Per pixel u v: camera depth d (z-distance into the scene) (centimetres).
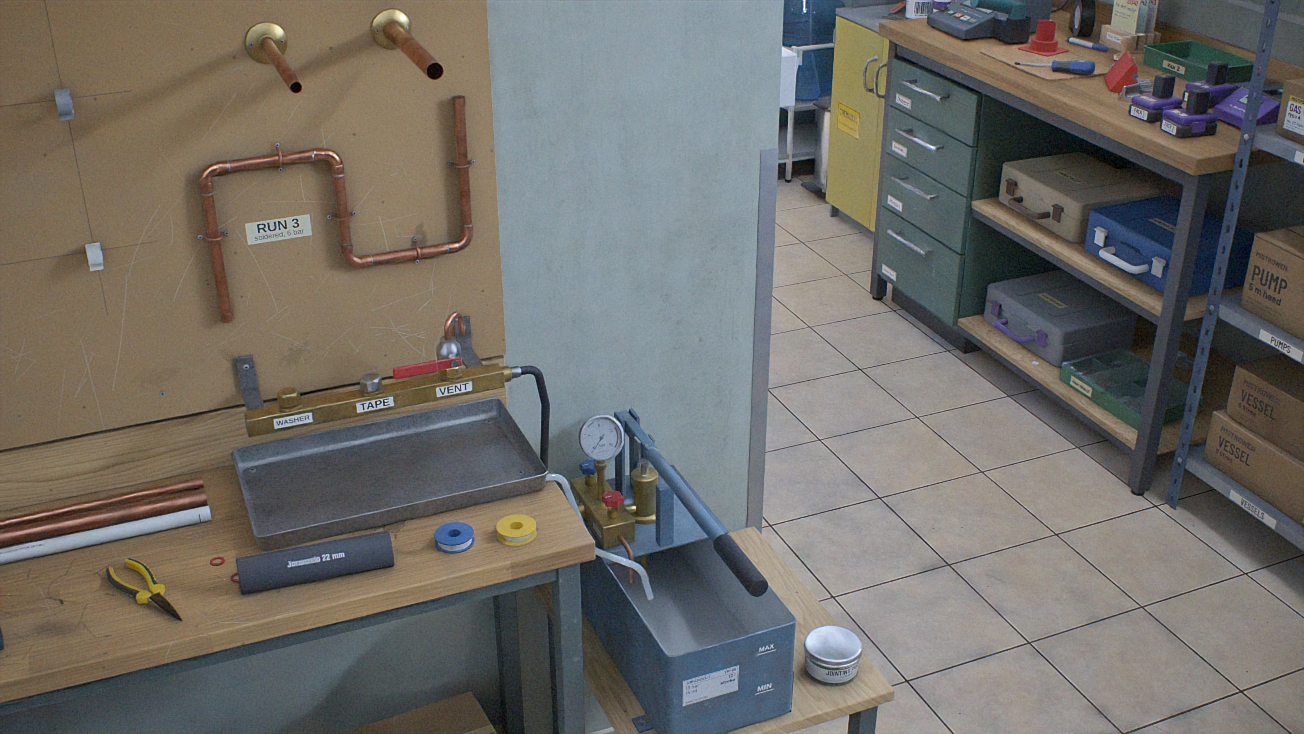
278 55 160.2
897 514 324.3
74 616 162.9
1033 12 377.0
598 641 211.6
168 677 207.4
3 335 171.6
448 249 188.7
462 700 218.7
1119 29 365.3
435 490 187.1
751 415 229.6
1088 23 371.2
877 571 304.1
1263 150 292.8
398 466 192.6
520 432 196.1
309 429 196.0
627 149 198.9
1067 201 343.7
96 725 206.0
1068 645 280.7
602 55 190.9
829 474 340.0
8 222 165.8
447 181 186.4
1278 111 300.0
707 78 198.9
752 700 192.3
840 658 200.3
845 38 456.8
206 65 167.1
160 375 182.3
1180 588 297.5
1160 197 344.0
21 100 160.3
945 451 349.5
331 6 170.0
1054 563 306.2
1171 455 347.1
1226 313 297.7
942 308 392.8
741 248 214.3
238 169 172.4
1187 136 297.9
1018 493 331.9
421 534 178.4
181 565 172.2
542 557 174.7
